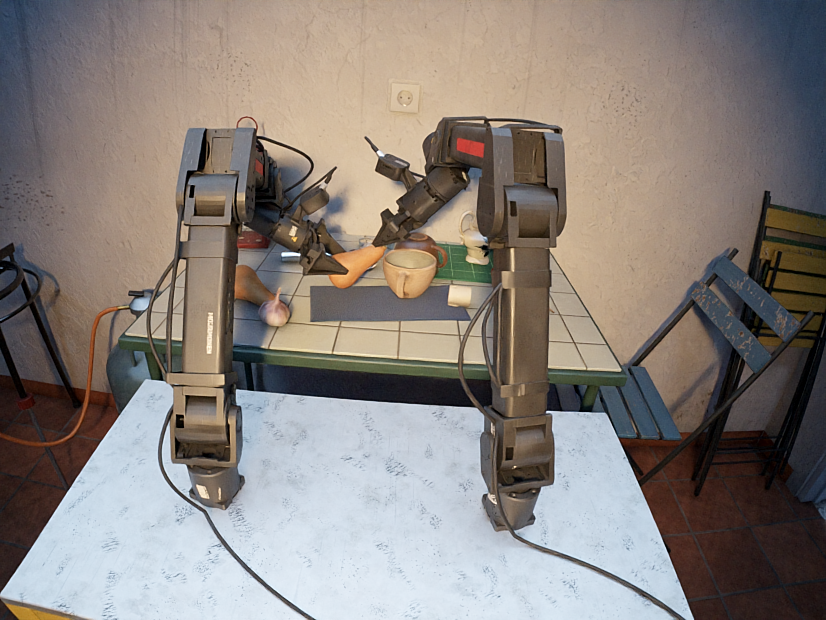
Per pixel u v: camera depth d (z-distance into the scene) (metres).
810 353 1.374
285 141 1.219
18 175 1.242
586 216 1.302
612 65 1.111
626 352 1.509
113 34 1.070
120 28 1.064
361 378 1.565
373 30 1.090
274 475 0.614
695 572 1.204
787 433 1.466
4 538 1.084
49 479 1.306
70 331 1.504
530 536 0.556
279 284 1.009
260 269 1.068
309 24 1.082
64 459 1.393
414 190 0.804
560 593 0.484
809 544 1.253
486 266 1.170
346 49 1.111
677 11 1.033
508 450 0.539
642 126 1.180
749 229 1.302
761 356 0.934
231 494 0.560
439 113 1.184
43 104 1.146
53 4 1.020
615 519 0.580
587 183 1.259
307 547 0.522
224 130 0.570
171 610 0.424
